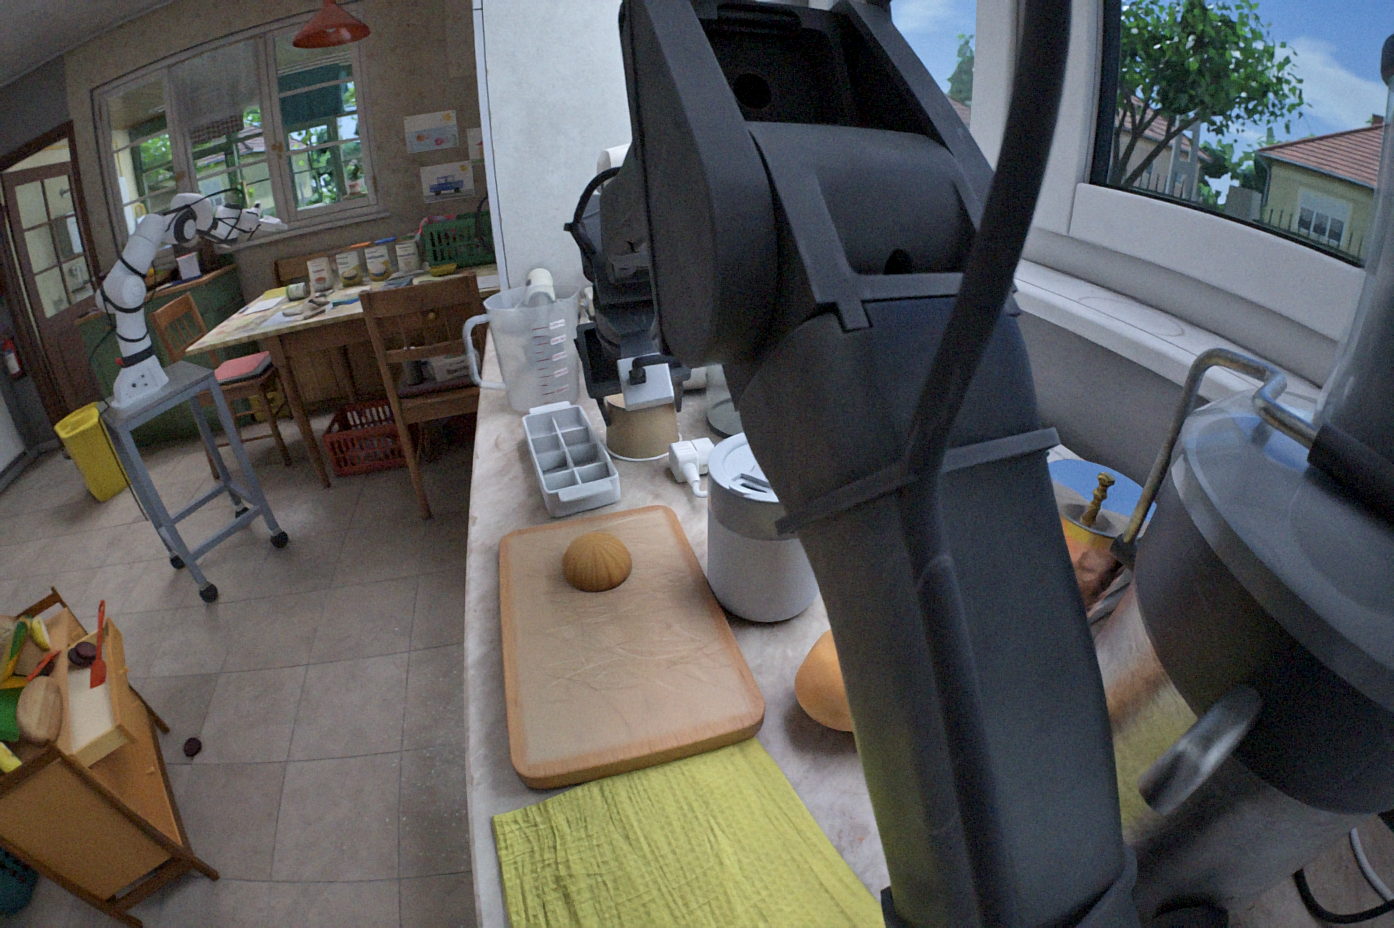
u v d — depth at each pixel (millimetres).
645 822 266
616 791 283
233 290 2516
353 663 1342
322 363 2646
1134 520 226
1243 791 106
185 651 1277
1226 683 115
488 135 965
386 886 827
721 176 105
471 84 2549
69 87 1556
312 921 717
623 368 396
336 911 751
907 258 120
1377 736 65
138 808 611
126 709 642
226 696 1171
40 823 408
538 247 1107
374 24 2207
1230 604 118
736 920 215
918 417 83
